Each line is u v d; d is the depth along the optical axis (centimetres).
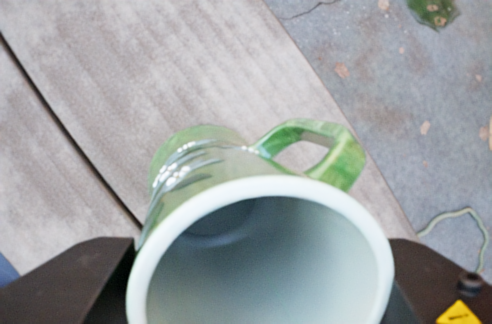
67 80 20.1
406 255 8.5
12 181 20.0
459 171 120.5
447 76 115.0
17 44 19.1
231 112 22.3
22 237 20.5
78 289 7.0
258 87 22.4
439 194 119.8
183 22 21.0
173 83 21.4
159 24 20.8
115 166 21.3
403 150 114.5
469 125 119.3
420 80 112.9
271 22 22.0
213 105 22.0
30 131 20.0
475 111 119.2
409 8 109.3
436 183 118.9
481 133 120.7
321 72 106.0
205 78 21.7
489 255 129.6
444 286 7.1
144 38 20.7
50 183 20.6
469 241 125.9
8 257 20.5
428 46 112.2
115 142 21.1
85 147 20.8
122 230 21.8
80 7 19.6
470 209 121.5
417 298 6.8
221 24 21.5
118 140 21.2
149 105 21.3
